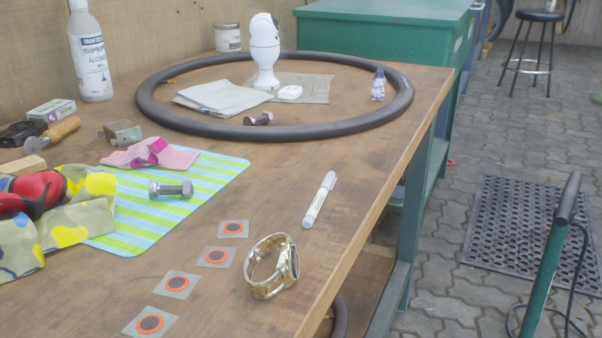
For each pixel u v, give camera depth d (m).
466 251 1.836
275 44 1.006
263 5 1.726
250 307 0.447
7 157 0.745
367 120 0.834
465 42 1.830
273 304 0.450
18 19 0.889
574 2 4.447
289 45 1.993
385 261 1.452
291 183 0.666
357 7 1.609
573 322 1.503
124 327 0.425
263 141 0.791
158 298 0.458
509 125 3.052
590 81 3.937
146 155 0.697
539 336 1.465
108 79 0.983
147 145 0.691
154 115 0.866
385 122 0.867
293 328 0.423
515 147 2.745
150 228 0.562
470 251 1.833
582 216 2.066
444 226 2.011
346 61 1.243
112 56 1.117
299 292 0.465
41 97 0.965
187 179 0.673
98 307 0.447
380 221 2.059
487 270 1.754
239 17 1.593
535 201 2.171
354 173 0.693
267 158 0.740
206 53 1.378
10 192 0.525
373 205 0.613
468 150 2.706
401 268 1.423
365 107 0.953
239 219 0.583
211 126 0.805
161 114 0.859
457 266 1.779
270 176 0.686
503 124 3.068
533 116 3.200
